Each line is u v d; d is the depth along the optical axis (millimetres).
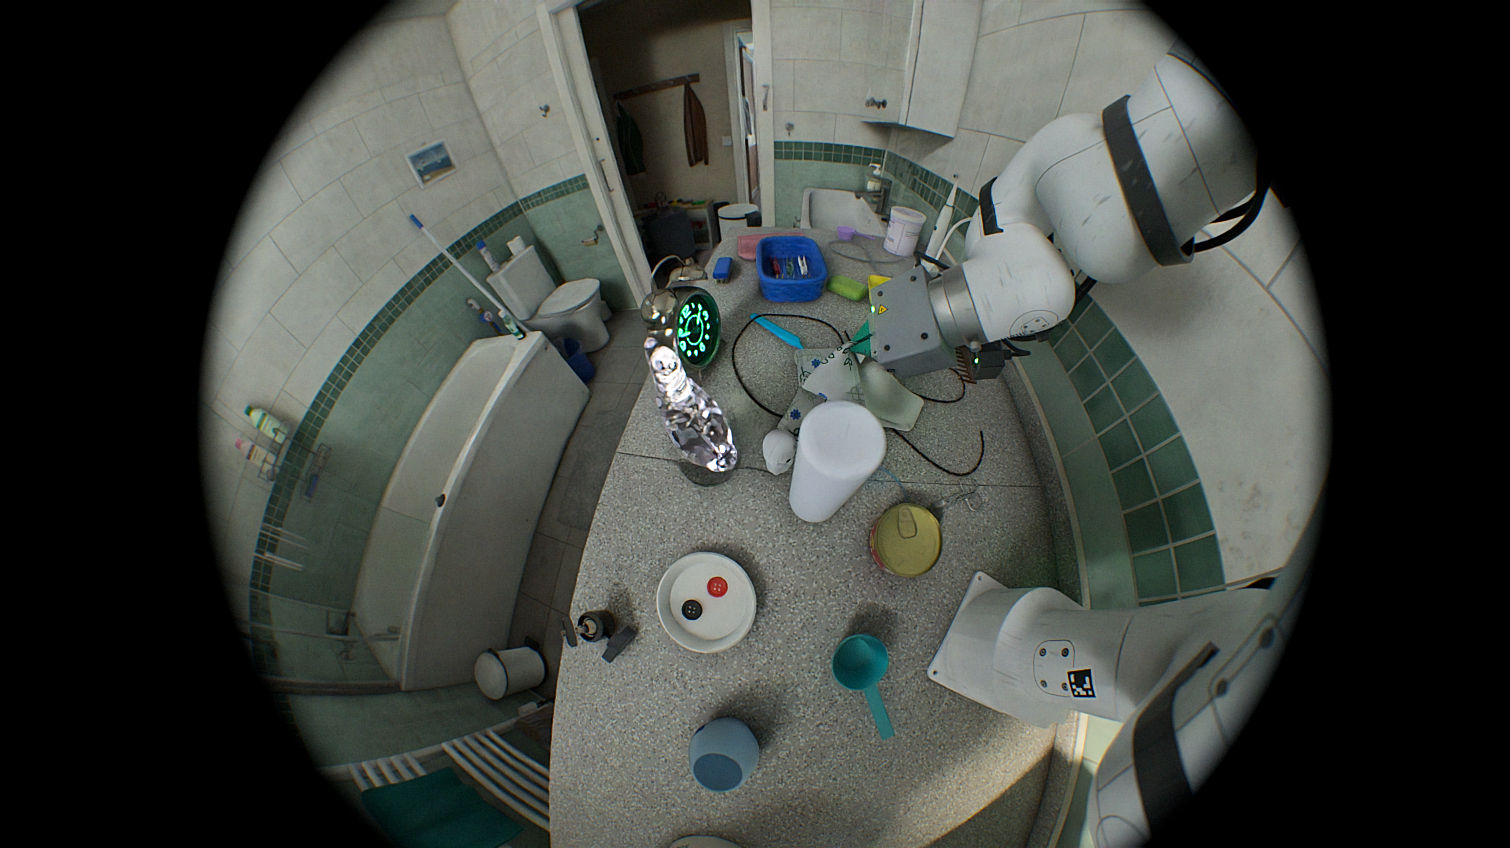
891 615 222
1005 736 126
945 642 196
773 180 1113
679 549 265
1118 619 68
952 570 238
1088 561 180
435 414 875
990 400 351
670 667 202
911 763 134
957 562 242
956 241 509
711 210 2238
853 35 450
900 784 121
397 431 683
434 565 524
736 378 382
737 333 432
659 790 125
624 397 1514
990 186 132
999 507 268
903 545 234
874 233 873
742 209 1604
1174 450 97
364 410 500
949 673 178
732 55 1045
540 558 1026
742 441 330
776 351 407
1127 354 153
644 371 1614
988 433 322
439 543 558
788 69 627
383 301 511
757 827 104
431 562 510
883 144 868
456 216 742
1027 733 119
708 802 121
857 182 1066
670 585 239
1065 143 58
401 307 614
